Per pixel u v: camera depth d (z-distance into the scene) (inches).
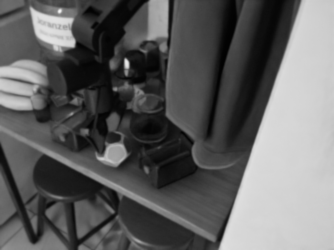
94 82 23.68
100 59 22.60
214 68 16.69
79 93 26.03
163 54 36.85
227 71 16.75
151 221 37.99
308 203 14.89
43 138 30.62
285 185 14.98
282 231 16.81
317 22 10.46
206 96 17.45
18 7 43.09
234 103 17.80
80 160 28.77
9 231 54.20
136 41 43.38
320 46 10.83
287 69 11.86
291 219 16.00
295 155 13.78
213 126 18.94
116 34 22.86
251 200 16.69
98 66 23.22
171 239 36.29
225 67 16.87
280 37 16.55
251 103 19.26
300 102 12.33
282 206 15.82
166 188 26.94
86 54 22.69
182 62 17.49
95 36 21.52
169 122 33.62
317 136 12.76
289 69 11.83
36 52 46.80
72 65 22.07
